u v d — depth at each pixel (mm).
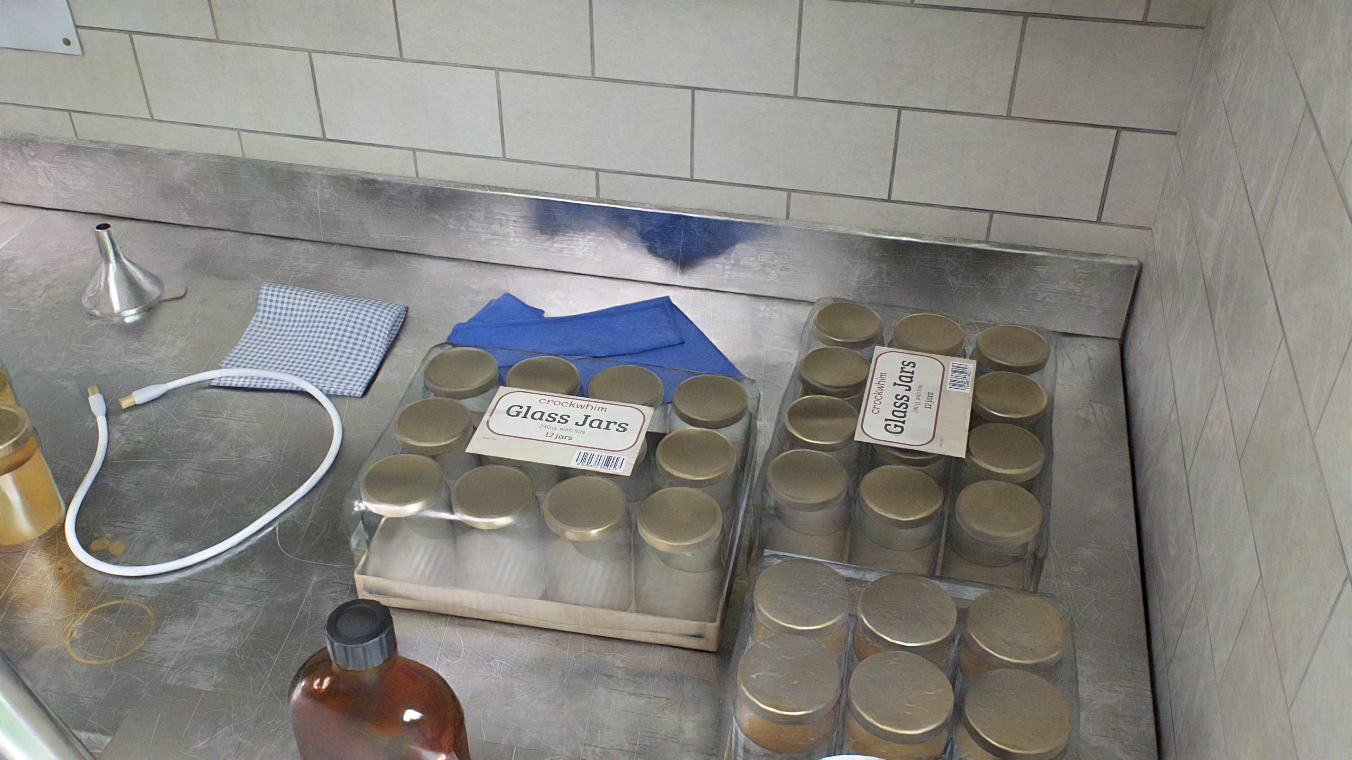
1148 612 1042
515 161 1365
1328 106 746
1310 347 718
